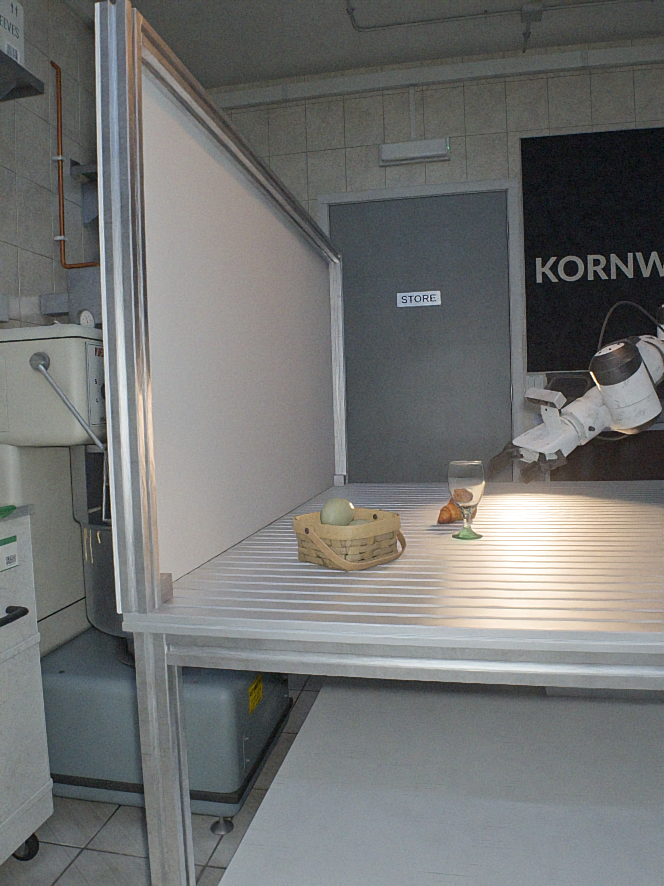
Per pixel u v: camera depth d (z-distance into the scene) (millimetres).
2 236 2046
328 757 1354
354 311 3287
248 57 3069
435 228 3185
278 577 999
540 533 1269
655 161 2945
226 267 1237
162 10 2657
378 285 3256
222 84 3324
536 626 738
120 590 833
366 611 817
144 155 916
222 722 1403
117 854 1382
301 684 2273
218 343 1191
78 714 1472
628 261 2996
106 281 811
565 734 1407
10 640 1269
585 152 3004
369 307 3271
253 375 1385
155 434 942
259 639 806
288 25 2811
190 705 1414
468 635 745
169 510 981
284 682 1818
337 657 797
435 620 773
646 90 2952
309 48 3008
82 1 2417
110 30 794
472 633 744
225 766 1408
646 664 710
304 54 3060
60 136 2300
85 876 1308
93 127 2587
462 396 3207
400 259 3227
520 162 3063
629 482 2006
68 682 1480
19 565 1305
